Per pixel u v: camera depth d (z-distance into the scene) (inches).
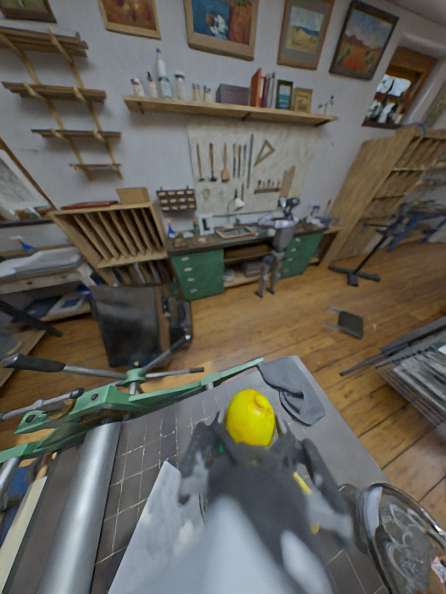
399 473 31.47
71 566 8.56
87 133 41.50
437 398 27.67
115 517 11.52
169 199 59.56
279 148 63.64
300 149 66.60
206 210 71.83
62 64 36.08
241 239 60.33
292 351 54.81
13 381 48.64
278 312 70.97
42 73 36.01
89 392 12.12
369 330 61.25
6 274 45.34
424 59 62.30
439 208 103.52
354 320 61.87
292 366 20.43
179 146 53.81
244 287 88.12
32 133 41.51
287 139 62.28
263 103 48.73
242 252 77.49
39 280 49.91
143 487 12.68
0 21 27.94
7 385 47.66
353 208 85.42
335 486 3.84
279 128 58.78
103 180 53.35
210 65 43.65
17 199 42.70
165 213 62.63
